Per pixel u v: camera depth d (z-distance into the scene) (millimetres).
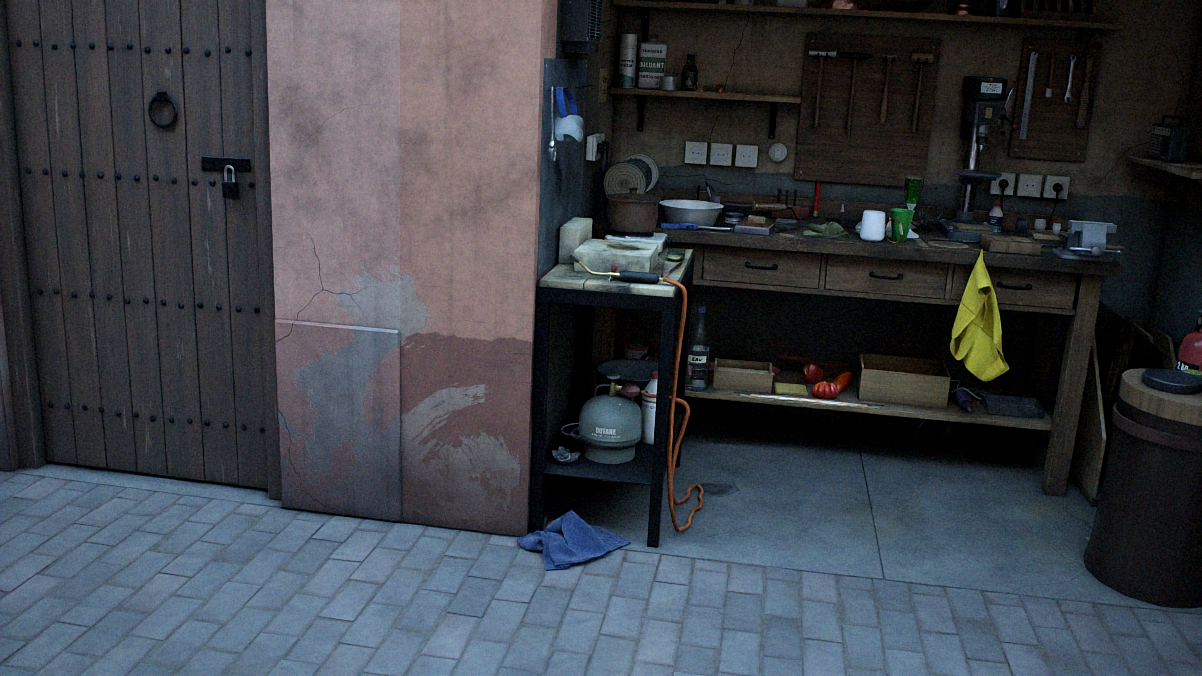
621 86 3976
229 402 3359
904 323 4171
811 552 3174
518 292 3001
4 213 3275
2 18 3149
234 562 2954
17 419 3464
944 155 3984
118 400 3432
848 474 3799
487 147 2910
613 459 3255
